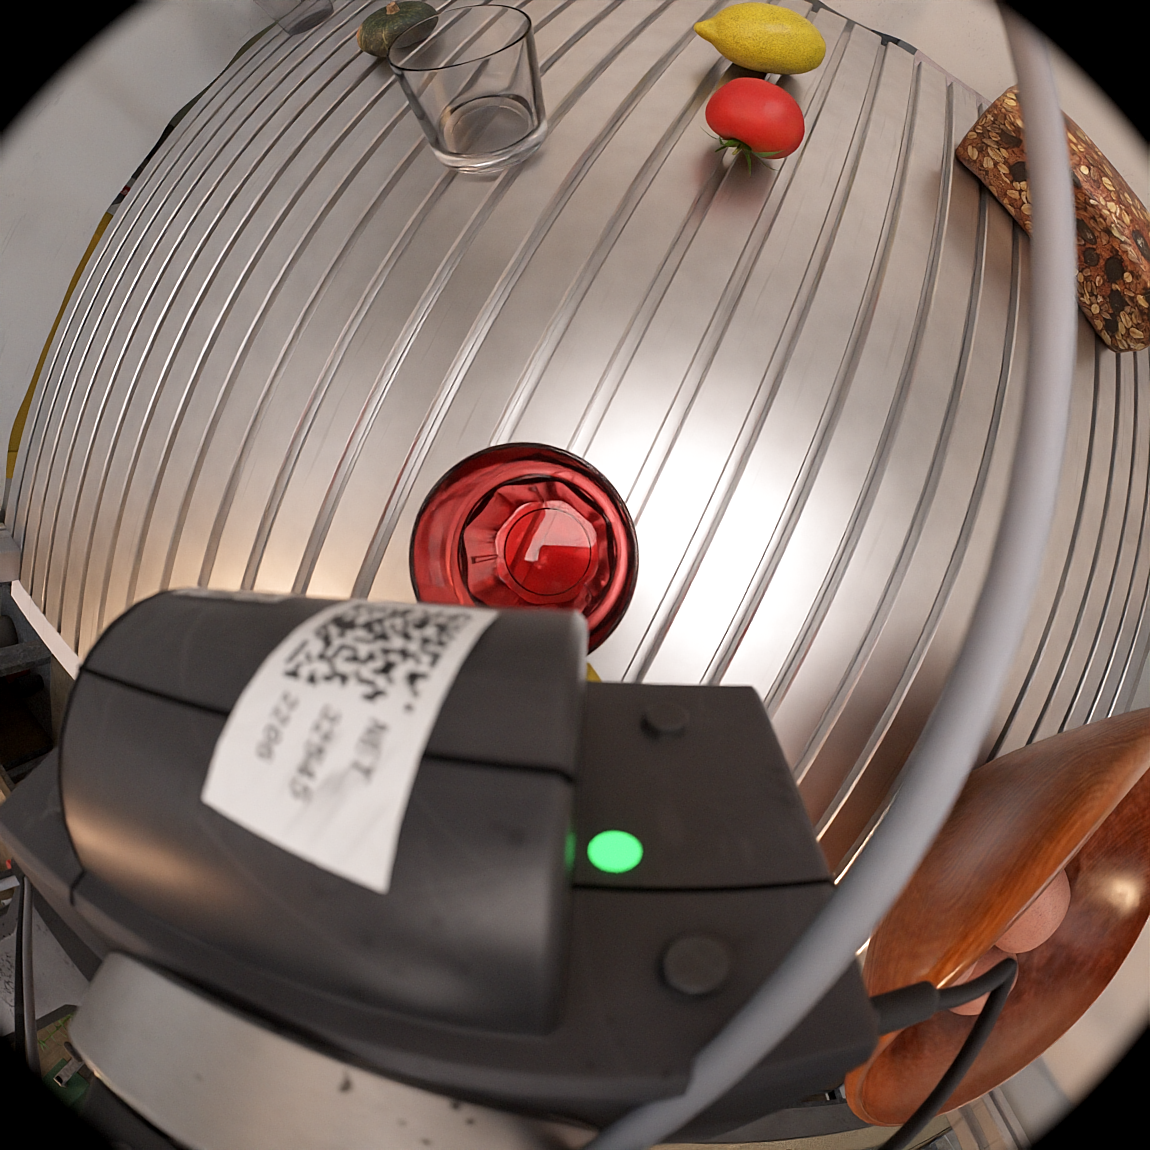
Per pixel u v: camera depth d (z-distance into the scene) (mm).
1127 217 105
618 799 53
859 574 263
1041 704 261
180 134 255
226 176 259
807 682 271
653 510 267
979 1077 126
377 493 275
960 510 255
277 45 238
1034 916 142
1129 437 231
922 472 255
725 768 57
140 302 273
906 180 231
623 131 244
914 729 269
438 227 258
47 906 83
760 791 53
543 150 248
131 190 262
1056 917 135
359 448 286
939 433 251
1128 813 159
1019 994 167
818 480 260
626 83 237
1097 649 252
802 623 268
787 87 228
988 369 243
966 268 235
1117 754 105
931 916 144
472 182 254
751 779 55
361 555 279
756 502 264
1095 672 254
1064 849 100
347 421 273
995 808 159
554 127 247
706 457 263
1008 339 245
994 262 231
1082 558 248
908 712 268
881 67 218
